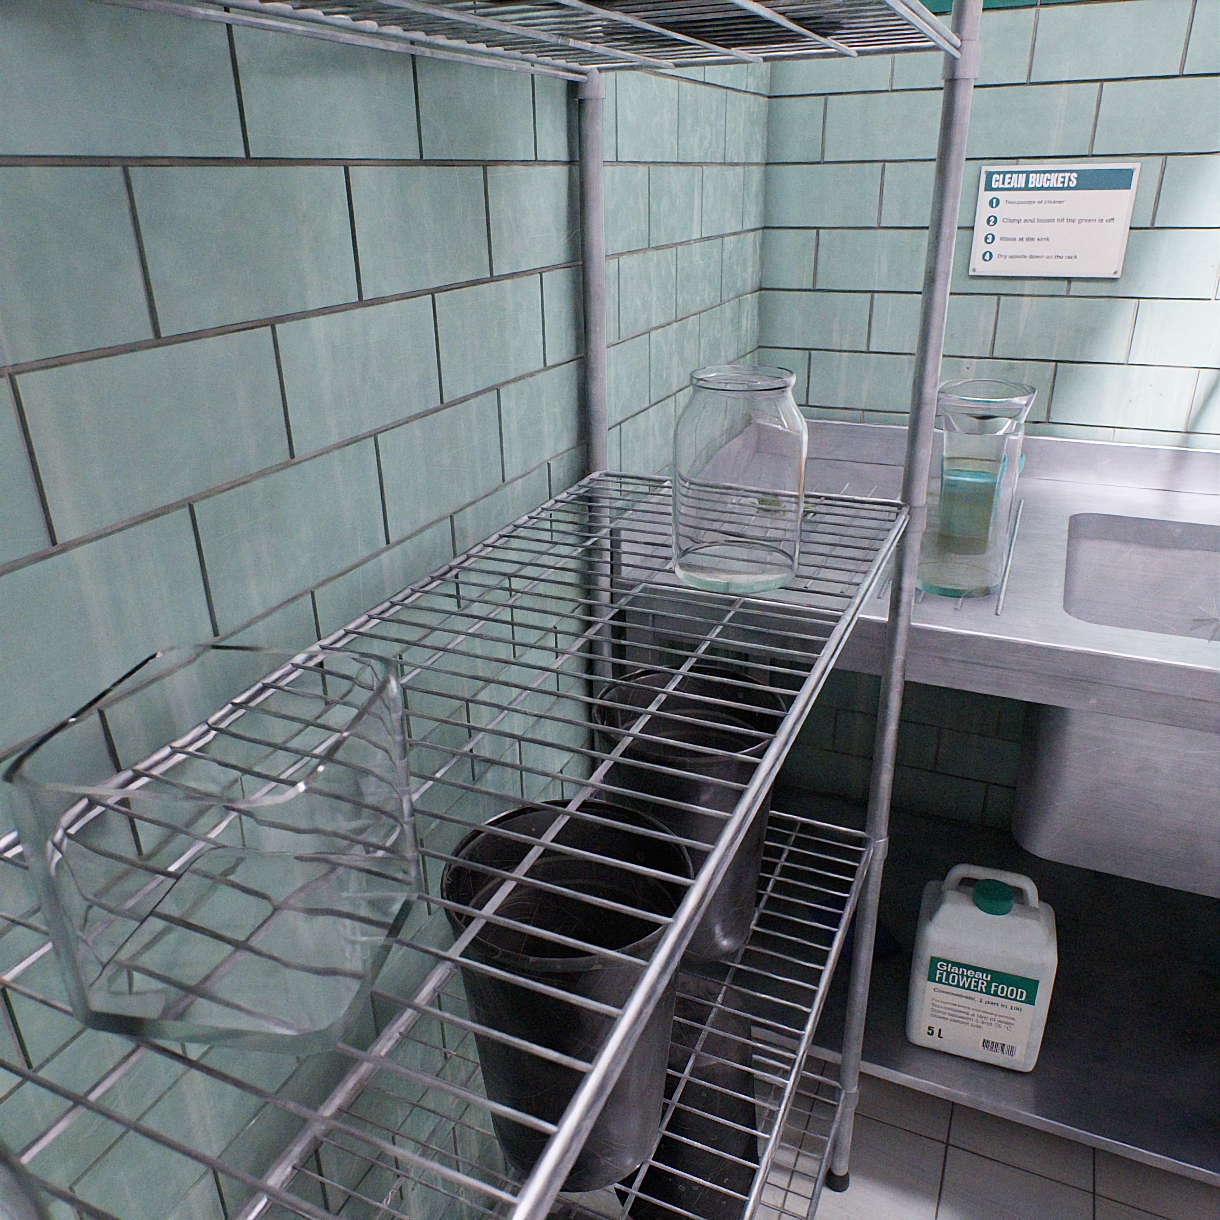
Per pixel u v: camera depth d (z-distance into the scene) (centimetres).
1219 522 144.1
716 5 69.1
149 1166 69.9
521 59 88.0
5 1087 58.1
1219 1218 139.5
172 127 58.7
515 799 55.5
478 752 105.0
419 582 85.7
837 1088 137.7
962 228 158.5
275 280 68.1
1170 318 151.2
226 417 66.0
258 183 65.5
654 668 70.0
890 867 183.9
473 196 88.7
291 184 68.2
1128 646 107.5
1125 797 117.5
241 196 64.3
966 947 135.9
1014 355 162.0
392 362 81.4
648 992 42.4
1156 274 149.9
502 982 68.8
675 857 77.6
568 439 113.5
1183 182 144.3
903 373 170.2
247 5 59.3
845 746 201.8
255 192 65.3
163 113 58.0
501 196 92.7
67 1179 63.3
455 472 92.7
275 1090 81.7
